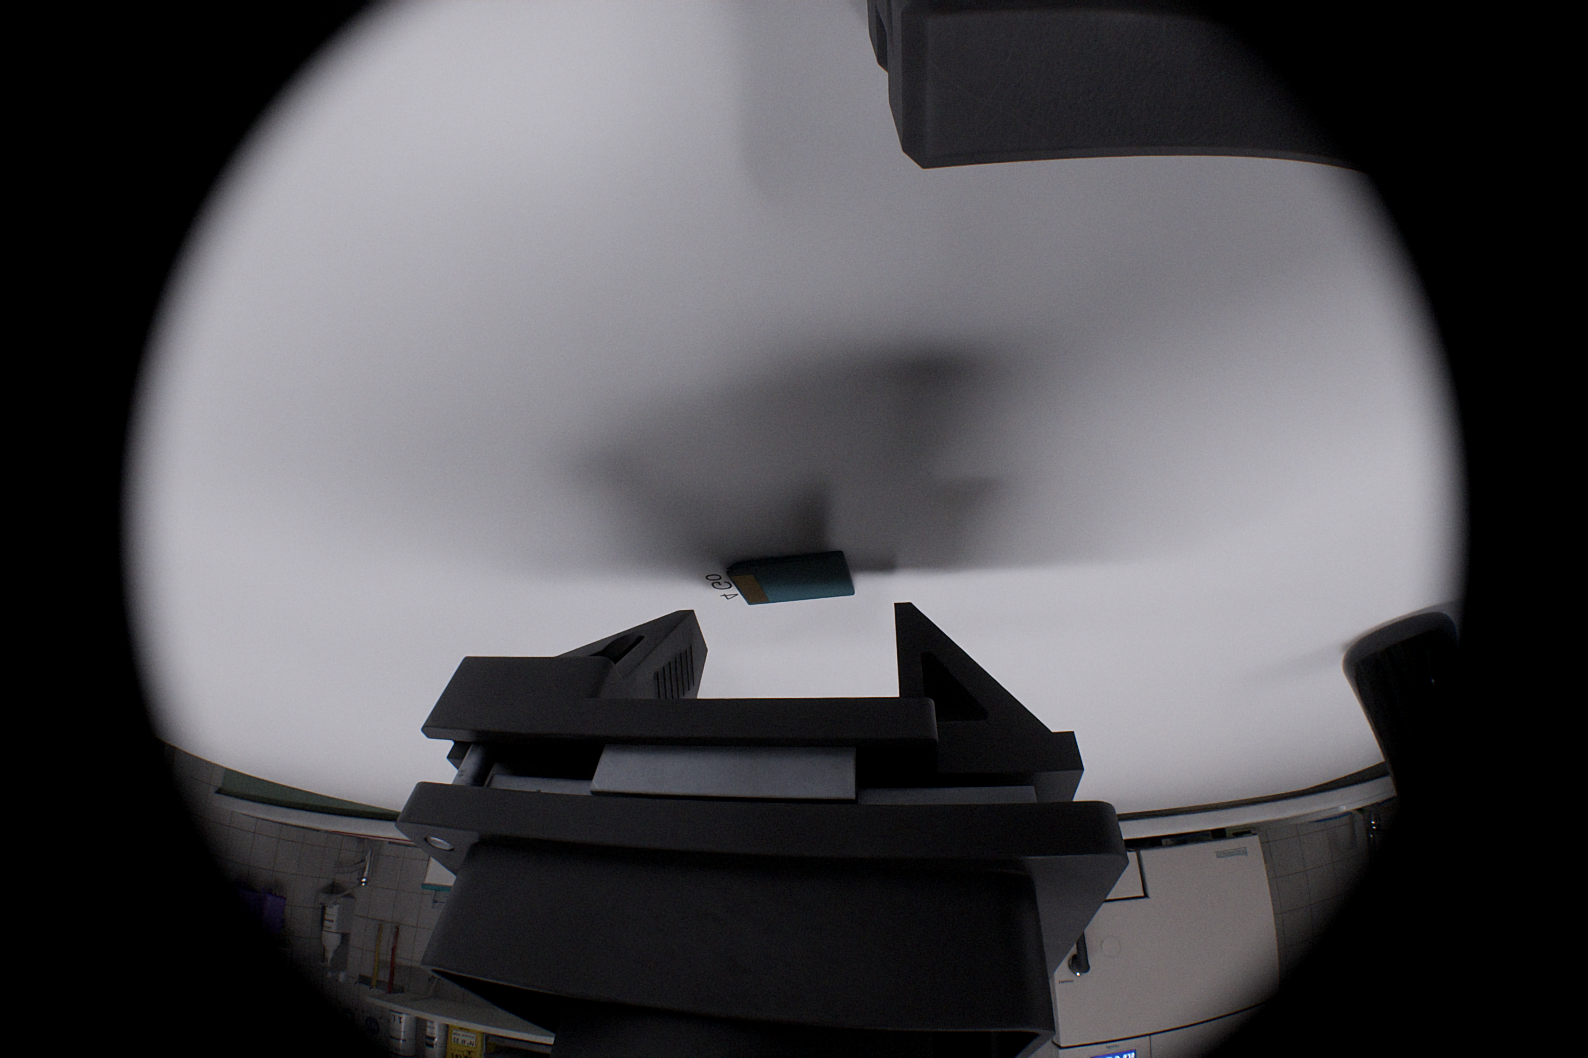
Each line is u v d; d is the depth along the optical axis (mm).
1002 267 80
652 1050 61
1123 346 91
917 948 64
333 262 76
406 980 1625
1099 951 1050
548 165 67
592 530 140
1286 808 1132
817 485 124
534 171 67
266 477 119
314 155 62
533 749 102
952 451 115
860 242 77
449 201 70
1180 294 82
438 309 84
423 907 1749
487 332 88
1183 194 69
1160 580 166
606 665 103
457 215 71
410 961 1658
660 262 79
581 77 58
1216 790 758
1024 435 111
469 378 97
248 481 120
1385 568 163
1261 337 88
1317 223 70
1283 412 104
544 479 122
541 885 76
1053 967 99
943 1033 100
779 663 226
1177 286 81
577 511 132
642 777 86
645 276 81
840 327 89
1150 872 1109
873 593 171
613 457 116
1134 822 1177
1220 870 1085
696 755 88
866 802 84
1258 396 100
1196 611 187
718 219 74
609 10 53
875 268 80
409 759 448
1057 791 104
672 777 86
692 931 69
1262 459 116
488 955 69
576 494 127
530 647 210
